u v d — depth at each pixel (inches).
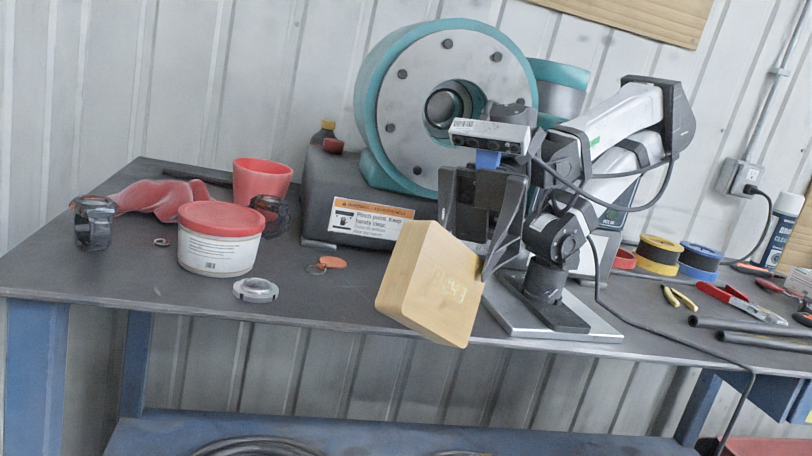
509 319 29.91
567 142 28.42
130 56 44.91
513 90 33.11
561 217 32.40
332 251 35.20
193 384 55.48
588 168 29.36
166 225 32.89
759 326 38.63
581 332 30.25
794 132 61.24
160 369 54.21
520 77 32.95
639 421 70.43
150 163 45.18
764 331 38.75
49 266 24.85
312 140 46.52
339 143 42.96
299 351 57.23
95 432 54.88
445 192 24.63
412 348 59.94
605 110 30.29
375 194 34.60
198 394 55.95
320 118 49.74
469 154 33.82
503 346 28.39
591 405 67.80
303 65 47.98
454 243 22.21
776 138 60.98
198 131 47.88
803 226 64.89
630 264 46.47
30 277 23.56
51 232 28.30
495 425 65.57
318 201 33.96
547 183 27.94
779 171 62.51
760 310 42.75
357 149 51.37
